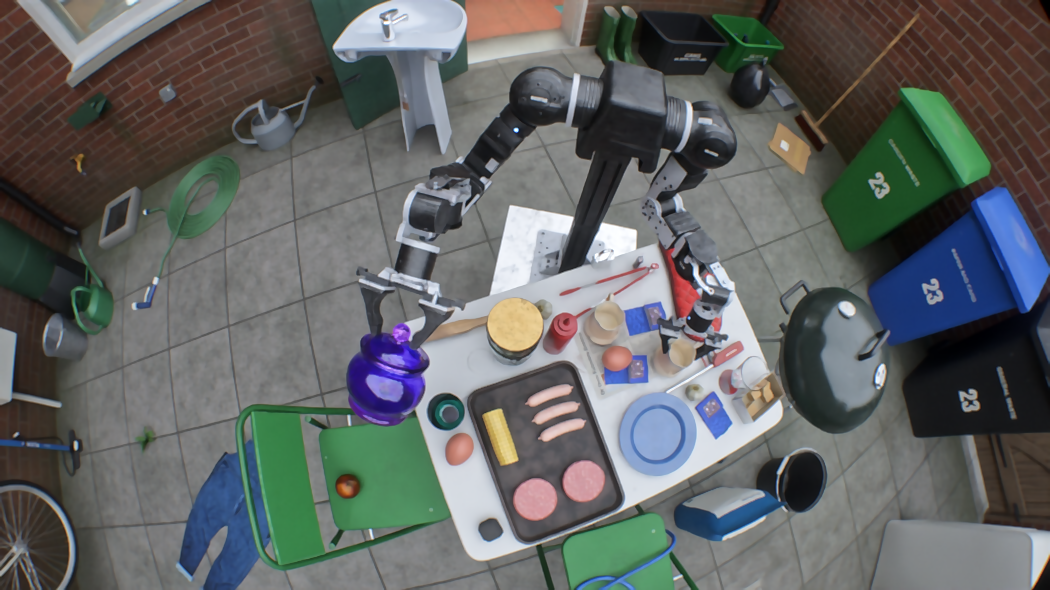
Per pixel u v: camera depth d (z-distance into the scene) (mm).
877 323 884
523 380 925
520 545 789
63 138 1236
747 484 1475
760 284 1831
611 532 1032
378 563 1334
